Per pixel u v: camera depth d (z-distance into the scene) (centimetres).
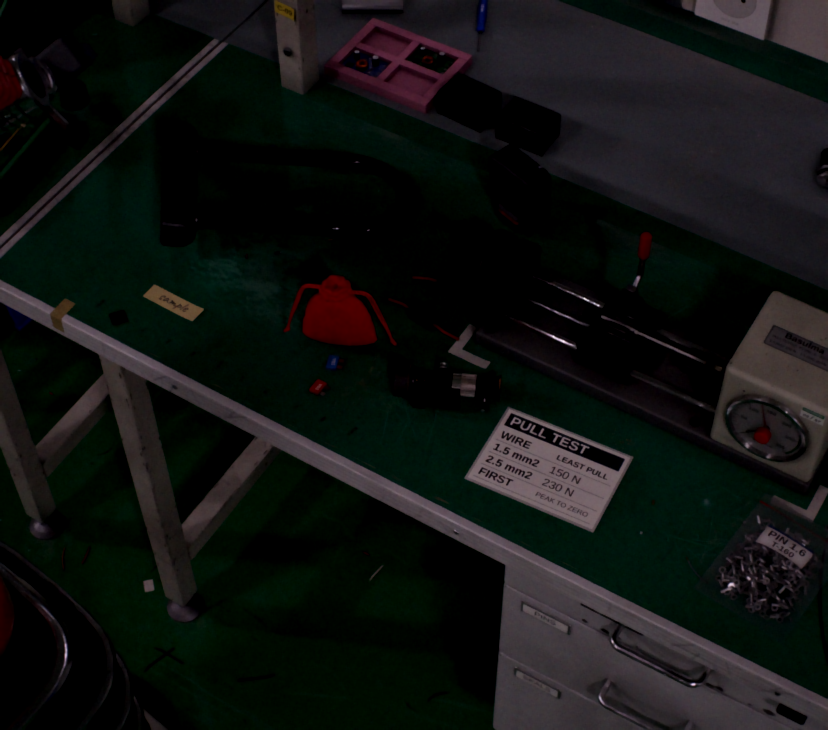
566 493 163.4
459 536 162.8
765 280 183.0
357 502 258.8
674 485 164.1
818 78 207.0
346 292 169.1
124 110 203.5
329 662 239.4
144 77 207.8
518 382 173.3
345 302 170.2
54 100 205.1
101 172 195.8
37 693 162.2
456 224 189.2
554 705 192.4
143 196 192.9
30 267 185.3
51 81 174.0
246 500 259.2
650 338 169.1
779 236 187.8
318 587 248.2
